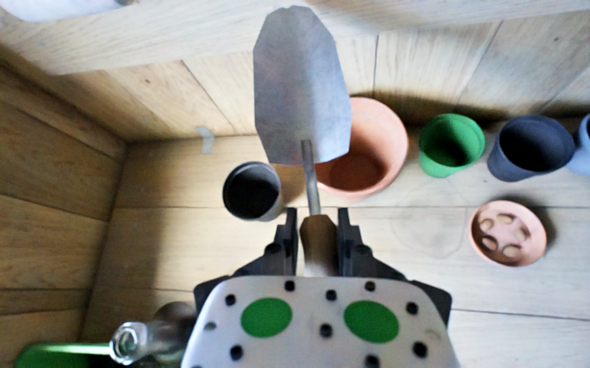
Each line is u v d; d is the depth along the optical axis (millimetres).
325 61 249
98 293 574
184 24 326
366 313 115
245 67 431
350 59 404
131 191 635
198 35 340
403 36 363
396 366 96
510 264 431
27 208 486
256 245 538
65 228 549
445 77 427
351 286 131
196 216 583
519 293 431
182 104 531
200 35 340
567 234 442
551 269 432
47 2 229
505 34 352
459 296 445
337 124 234
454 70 413
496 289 438
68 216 555
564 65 393
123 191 640
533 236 443
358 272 150
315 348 102
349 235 174
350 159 546
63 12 239
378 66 414
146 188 630
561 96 453
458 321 435
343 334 107
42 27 341
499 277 442
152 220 601
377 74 430
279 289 131
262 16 311
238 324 114
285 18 276
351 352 100
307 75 258
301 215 538
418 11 295
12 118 468
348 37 331
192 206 592
